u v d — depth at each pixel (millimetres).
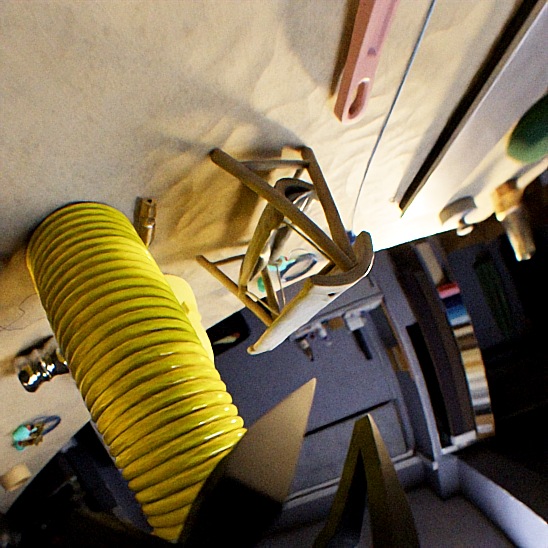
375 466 94
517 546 853
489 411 1087
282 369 1827
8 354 205
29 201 67
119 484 2469
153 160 78
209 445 141
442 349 1060
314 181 105
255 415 2068
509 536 923
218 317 480
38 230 89
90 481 2355
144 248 126
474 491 1257
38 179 57
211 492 62
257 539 70
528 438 1300
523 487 820
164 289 134
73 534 60
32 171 51
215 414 143
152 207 116
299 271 373
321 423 1955
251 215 177
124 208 113
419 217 208
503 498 928
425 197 141
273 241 200
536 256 604
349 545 115
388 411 1698
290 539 2299
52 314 120
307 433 2155
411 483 1884
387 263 954
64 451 2048
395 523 80
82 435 2194
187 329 143
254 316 1666
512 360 1115
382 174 121
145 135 58
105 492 2367
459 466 1385
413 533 82
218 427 143
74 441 2069
